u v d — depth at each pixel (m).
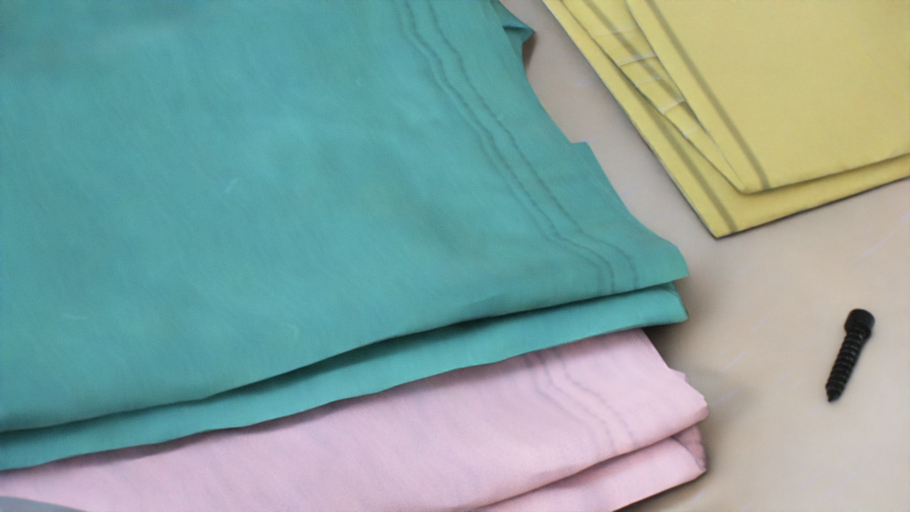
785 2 0.483
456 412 0.387
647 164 0.452
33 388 0.363
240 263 0.397
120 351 0.372
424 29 0.454
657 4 0.477
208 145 0.421
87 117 0.419
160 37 0.439
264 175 0.413
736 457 0.396
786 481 0.392
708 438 0.399
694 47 0.467
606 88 0.469
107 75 0.427
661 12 0.475
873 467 0.395
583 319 0.401
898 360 0.415
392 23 0.452
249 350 0.380
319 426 0.383
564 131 0.459
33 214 0.396
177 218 0.402
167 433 0.373
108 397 0.368
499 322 0.399
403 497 0.368
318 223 0.405
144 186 0.409
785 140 0.449
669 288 0.421
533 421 0.385
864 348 0.417
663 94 0.459
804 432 0.401
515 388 0.394
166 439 0.373
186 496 0.367
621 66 0.466
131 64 0.430
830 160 0.446
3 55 0.437
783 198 0.443
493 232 0.413
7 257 0.387
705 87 0.458
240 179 0.411
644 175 0.450
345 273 0.397
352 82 0.438
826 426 0.402
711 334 0.418
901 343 0.418
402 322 0.387
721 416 0.403
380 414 0.386
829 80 0.463
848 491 0.391
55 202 0.400
